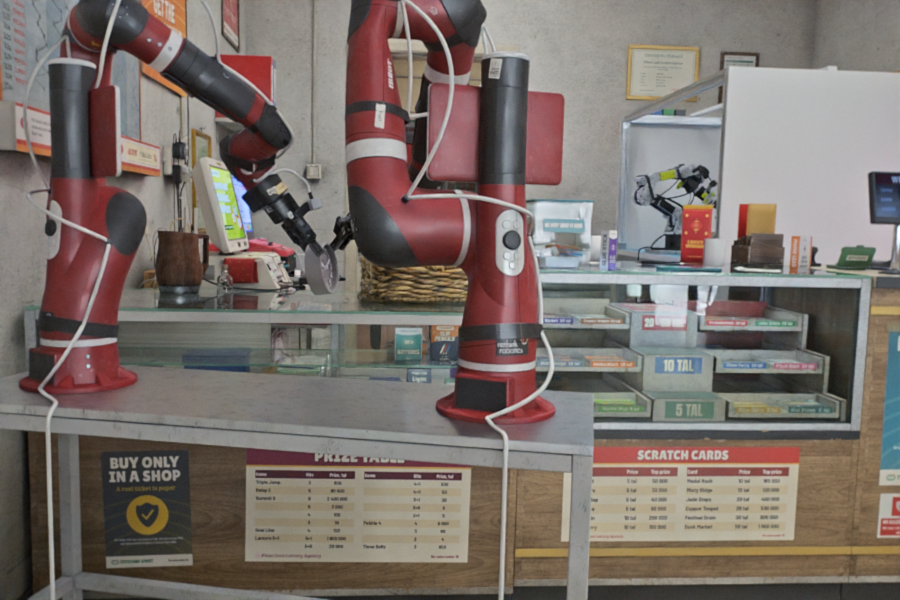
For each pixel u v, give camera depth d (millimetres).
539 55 5035
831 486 2095
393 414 1358
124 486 1962
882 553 2121
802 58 5156
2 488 1852
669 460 2055
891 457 2098
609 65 5073
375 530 2019
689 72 5107
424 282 2136
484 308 1343
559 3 5010
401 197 1340
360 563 2026
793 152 2982
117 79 2568
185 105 3463
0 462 1840
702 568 2094
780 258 2395
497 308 1336
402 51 4972
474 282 1371
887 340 2064
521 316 1344
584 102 5086
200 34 3717
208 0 3870
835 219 3020
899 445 2096
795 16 5124
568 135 5101
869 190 2085
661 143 4341
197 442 1314
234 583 2008
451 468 2016
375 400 1459
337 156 5012
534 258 1435
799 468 2084
